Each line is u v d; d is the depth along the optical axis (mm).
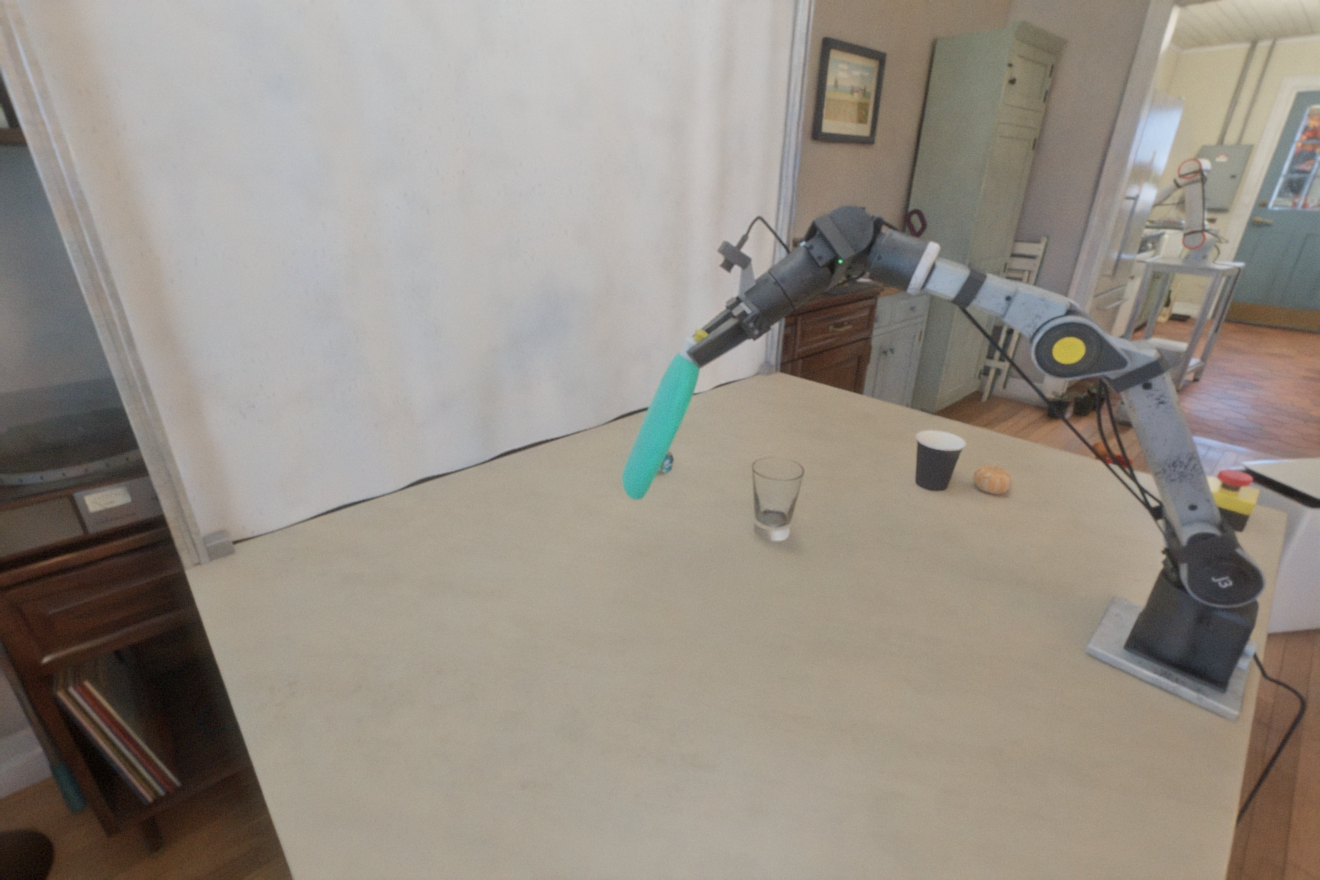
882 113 2787
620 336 1303
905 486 1071
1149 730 600
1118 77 3024
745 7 1264
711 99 1266
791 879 469
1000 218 3147
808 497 1030
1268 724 1529
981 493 1050
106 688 1084
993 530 939
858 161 2774
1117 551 890
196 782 1184
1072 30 3110
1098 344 582
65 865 1188
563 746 576
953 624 740
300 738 581
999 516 979
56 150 627
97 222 697
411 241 937
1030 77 2879
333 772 548
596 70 1066
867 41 2555
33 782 1343
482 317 1064
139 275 732
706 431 1292
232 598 770
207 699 1370
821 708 621
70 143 663
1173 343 4119
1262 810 1319
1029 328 618
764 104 1378
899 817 516
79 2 632
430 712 611
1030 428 3335
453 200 962
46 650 947
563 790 535
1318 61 5112
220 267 778
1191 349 3823
